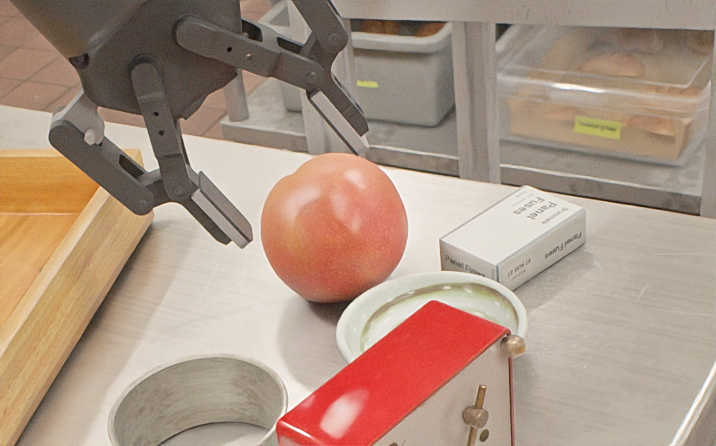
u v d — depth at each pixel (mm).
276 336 699
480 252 687
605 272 691
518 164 2057
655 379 619
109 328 733
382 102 2208
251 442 636
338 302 713
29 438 670
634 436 592
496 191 771
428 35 2359
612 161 2015
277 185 690
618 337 648
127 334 726
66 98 3114
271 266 695
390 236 673
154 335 720
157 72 549
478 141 1566
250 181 832
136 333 725
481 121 1546
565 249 705
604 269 693
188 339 712
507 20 1025
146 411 630
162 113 562
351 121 577
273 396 614
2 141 940
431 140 2164
